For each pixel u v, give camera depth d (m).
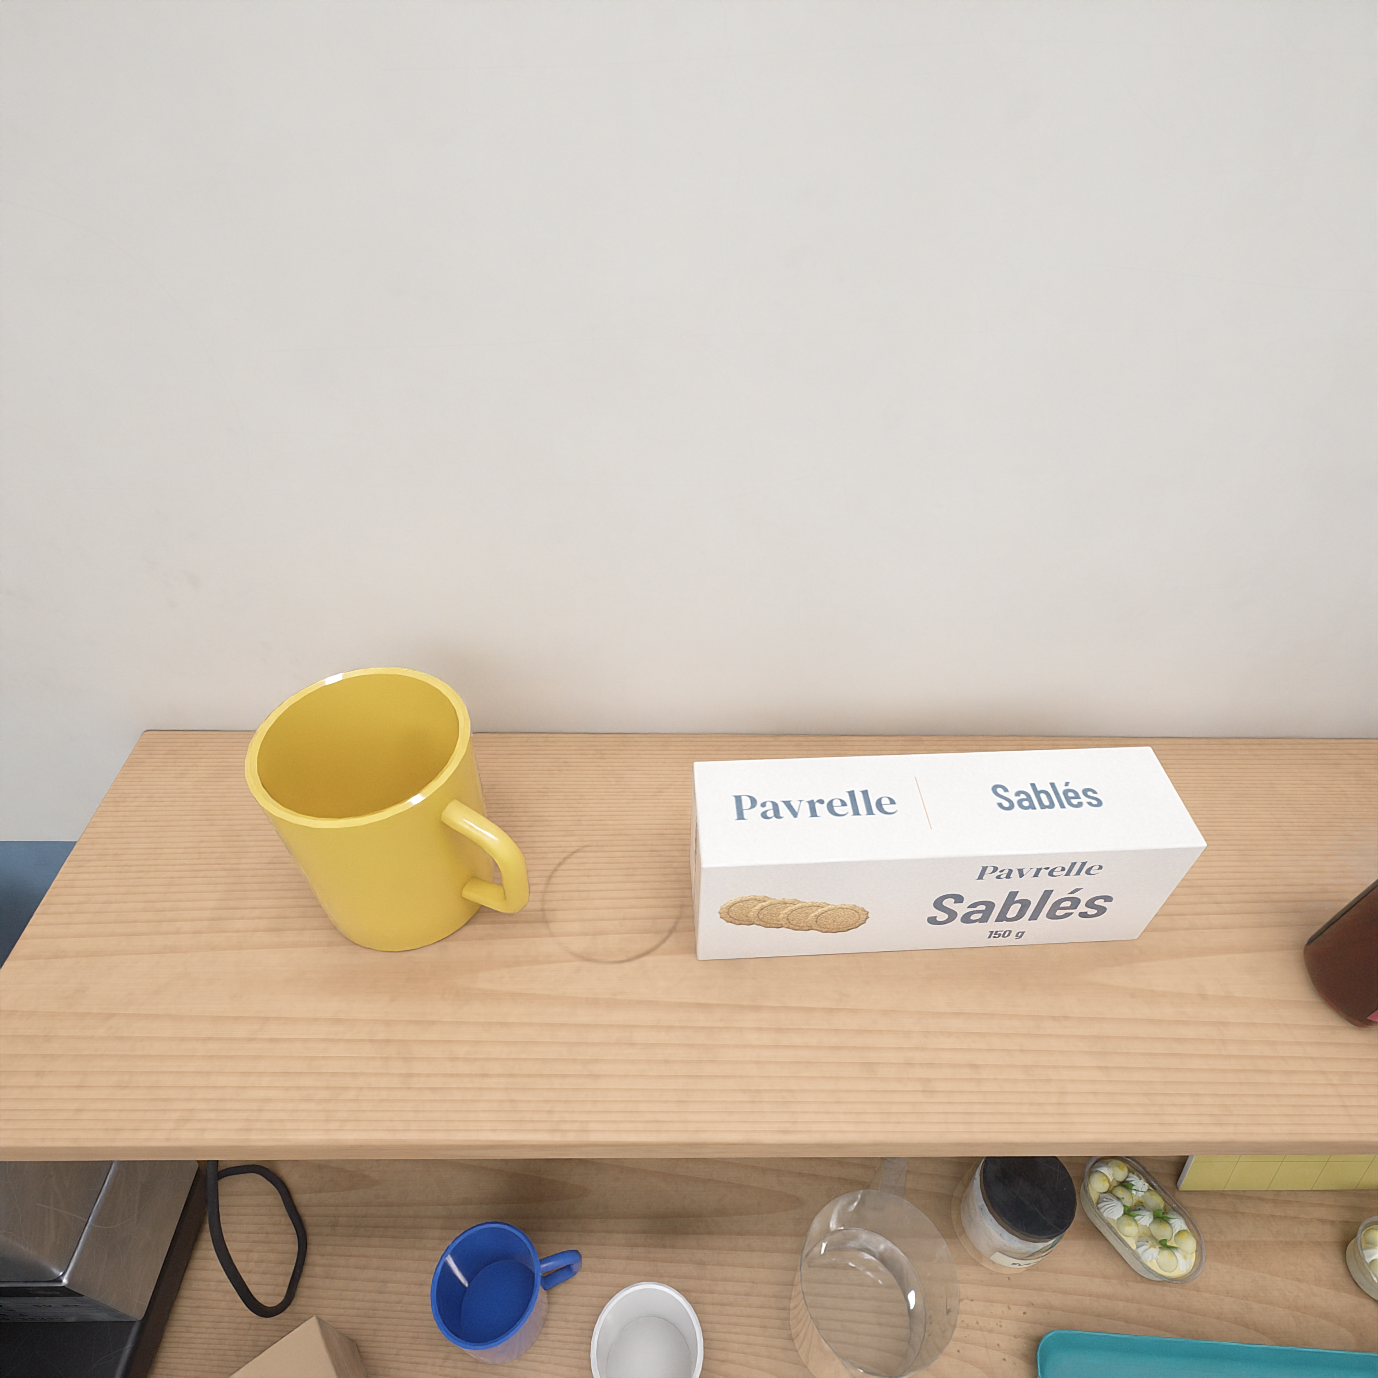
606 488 0.349
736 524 0.362
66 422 0.327
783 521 0.361
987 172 0.271
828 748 0.446
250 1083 0.322
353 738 0.363
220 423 0.328
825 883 0.324
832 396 0.323
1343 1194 0.776
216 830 0.402
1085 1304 0.714
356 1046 0.332
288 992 0.347
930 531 0.366
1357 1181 0.772
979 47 0.249
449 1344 0.686
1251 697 0.439
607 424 0.330
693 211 0.278
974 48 0.249
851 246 0.286
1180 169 0.271
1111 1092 0.326
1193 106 0.259
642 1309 0.679
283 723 0.332
